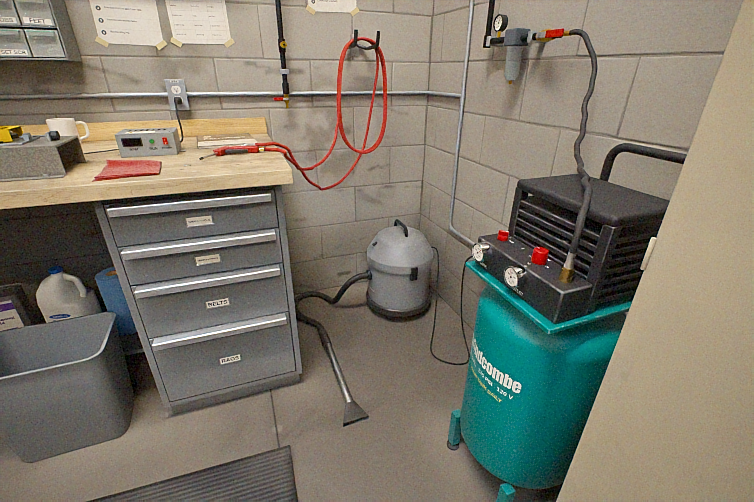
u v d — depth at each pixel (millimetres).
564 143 1172
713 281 445
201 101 1574
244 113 1653
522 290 797
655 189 932
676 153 794
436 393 1488
